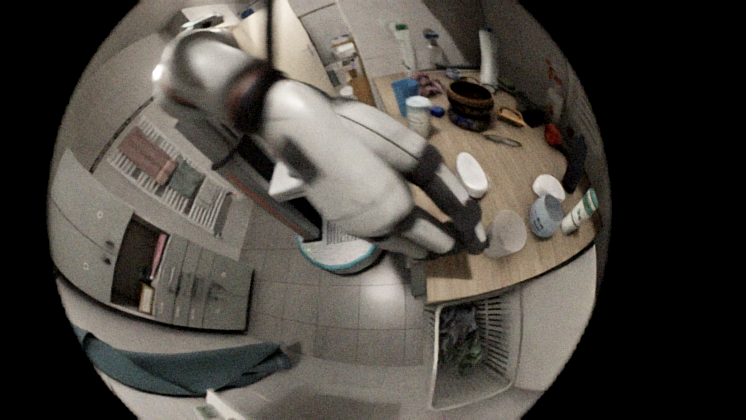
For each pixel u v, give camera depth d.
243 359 0.503
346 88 1.687
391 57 0.522
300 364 0.767
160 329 0.543
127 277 0.557
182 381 0.217
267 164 0.706
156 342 0.384
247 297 1.273
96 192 0.301
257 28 1.351
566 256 0.084
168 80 0.068
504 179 0.217
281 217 0.832
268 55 0.088
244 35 0.071
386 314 0.916
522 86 0.240
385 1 0.290
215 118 0.118
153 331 0.465
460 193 0.092
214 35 0.080
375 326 0.902
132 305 0.462
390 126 0.091
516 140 0.219
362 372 0.677
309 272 1.277
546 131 0.155
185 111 0.106
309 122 0.096
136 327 0.370
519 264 0.149
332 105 0.099
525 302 0.245
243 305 1.209
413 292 0.747
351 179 0.100
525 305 0.240
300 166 0.124
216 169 0.525
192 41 0.065
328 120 0.095
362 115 0.093
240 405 0.260
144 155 0.732
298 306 1.165
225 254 1.508
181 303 0.730
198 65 0.076
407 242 0.135
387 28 0.398
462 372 0.346
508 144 0.233
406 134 0.092
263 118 0.113
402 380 0.518
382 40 0.458
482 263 0.186
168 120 0.960
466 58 0.406
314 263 1.014
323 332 0.998
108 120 0.382
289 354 0.920
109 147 0.459
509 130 0.246
